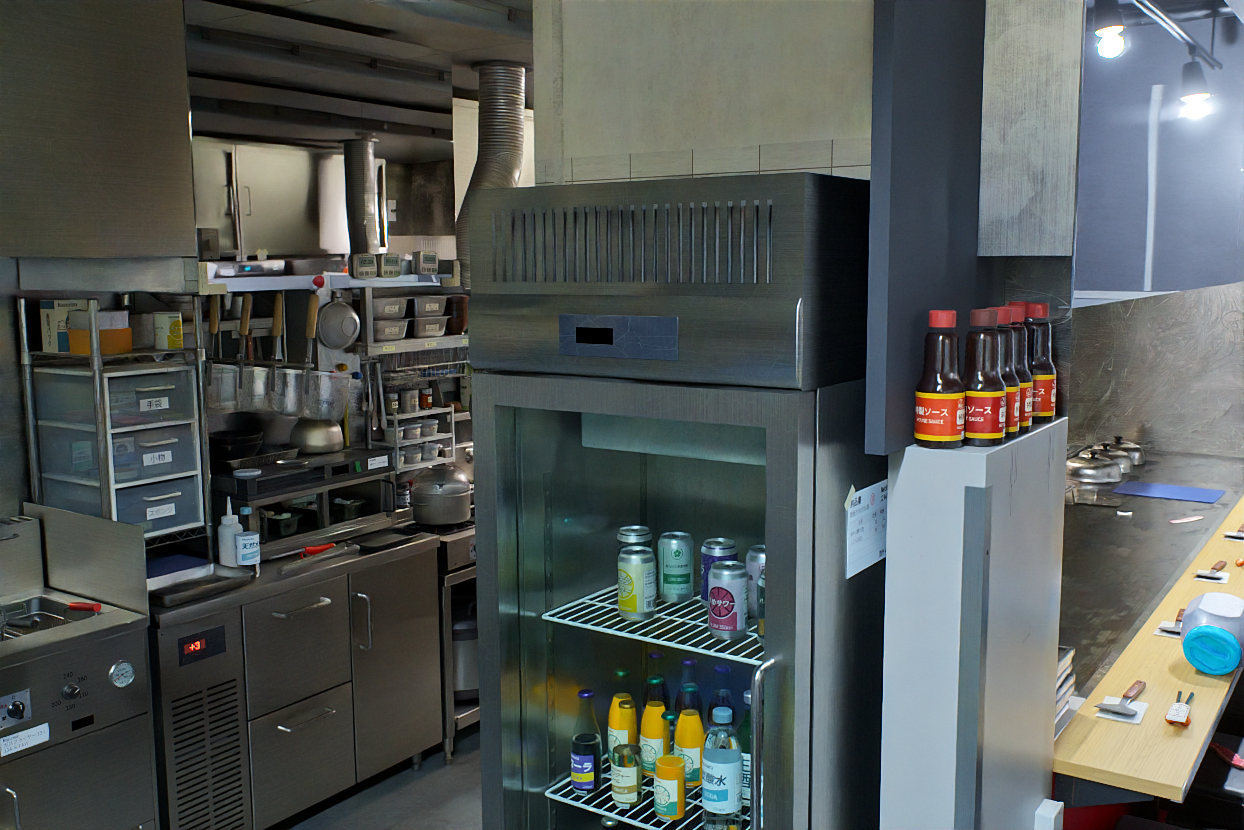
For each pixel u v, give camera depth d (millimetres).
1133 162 2183
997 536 1762
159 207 2789
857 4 2082
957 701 1756
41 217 2554
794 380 1609
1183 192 2638
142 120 2737
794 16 2153
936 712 1777
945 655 1758
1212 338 5327
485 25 3031
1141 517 4150
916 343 1758
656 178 2362
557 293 1838
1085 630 2903
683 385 1742
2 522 3349
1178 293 5386
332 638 3633
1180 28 2473
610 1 2376
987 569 1727
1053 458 2004
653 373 1742
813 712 1723
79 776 2979
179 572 3392
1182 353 5406
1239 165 3354
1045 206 1890
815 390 1661
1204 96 2781
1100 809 2546
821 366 1661
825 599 1729
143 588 3112
